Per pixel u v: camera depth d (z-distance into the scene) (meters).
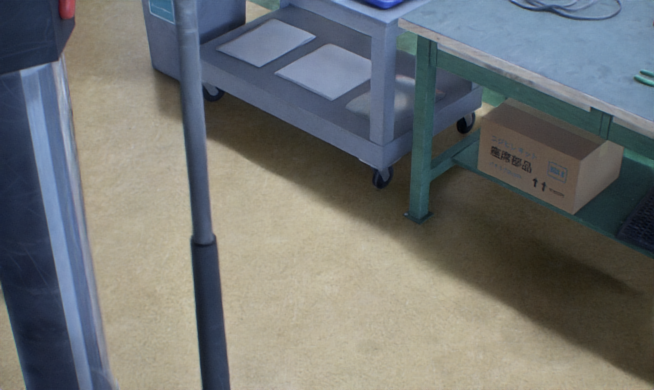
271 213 4.126
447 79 4.429
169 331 3.623
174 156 4.425
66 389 0.668
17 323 0.645
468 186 4.258
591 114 3.332
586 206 3.835
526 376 3.455
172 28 4.727
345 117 4.206
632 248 3.676
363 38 4.700
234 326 3.642
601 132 3.336
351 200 4.189
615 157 3.876
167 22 4.731
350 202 4.179
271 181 4.287
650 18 3.633
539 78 3.342
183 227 4.061
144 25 5.311
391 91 3.950
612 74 3.338
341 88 4.364
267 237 4.013
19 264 0.612
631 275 3.837
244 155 4.428
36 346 0.649
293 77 4.431
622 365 3.488
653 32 3.555
